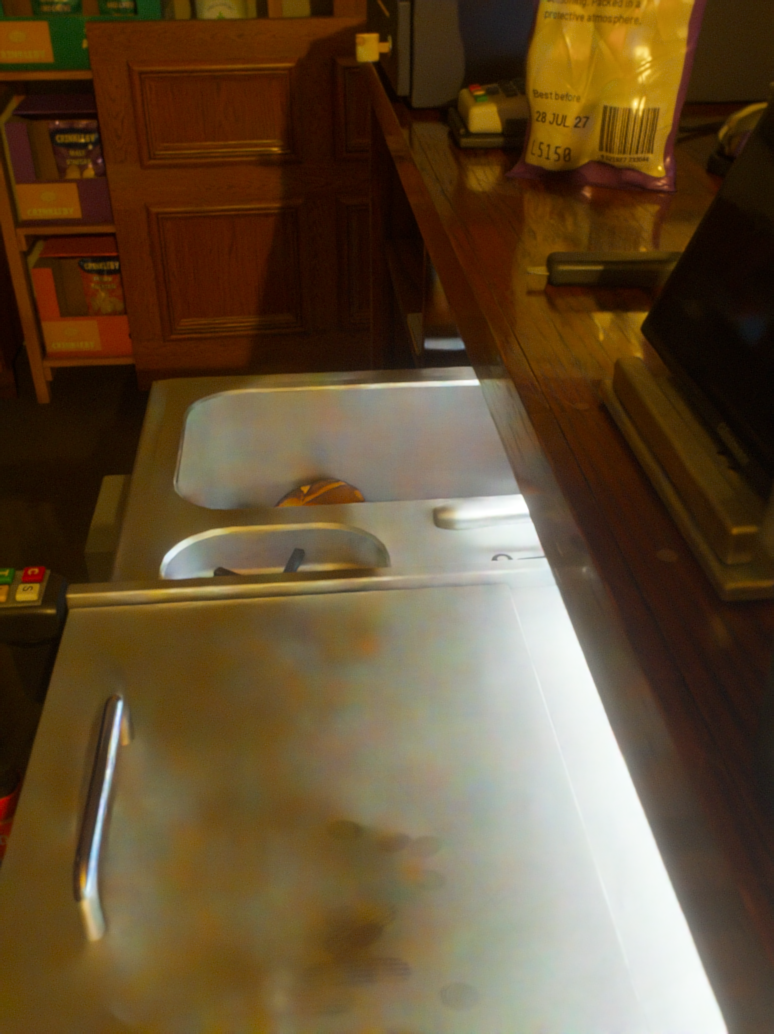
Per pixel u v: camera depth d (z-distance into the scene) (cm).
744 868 25.9
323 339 257.4
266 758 50.4
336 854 45.7
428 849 45.9
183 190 232.4
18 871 44.9
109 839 46.3
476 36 94.3
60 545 216.7
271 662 56.4
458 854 45.7
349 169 235.3
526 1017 39.3
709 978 27.8
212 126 226.9
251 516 81.2
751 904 25.0
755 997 24.8
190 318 250.4
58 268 280.4
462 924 42.7
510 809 47.8
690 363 45.2
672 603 34.9
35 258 290.0
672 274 49.1
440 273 72.1
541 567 62.6
